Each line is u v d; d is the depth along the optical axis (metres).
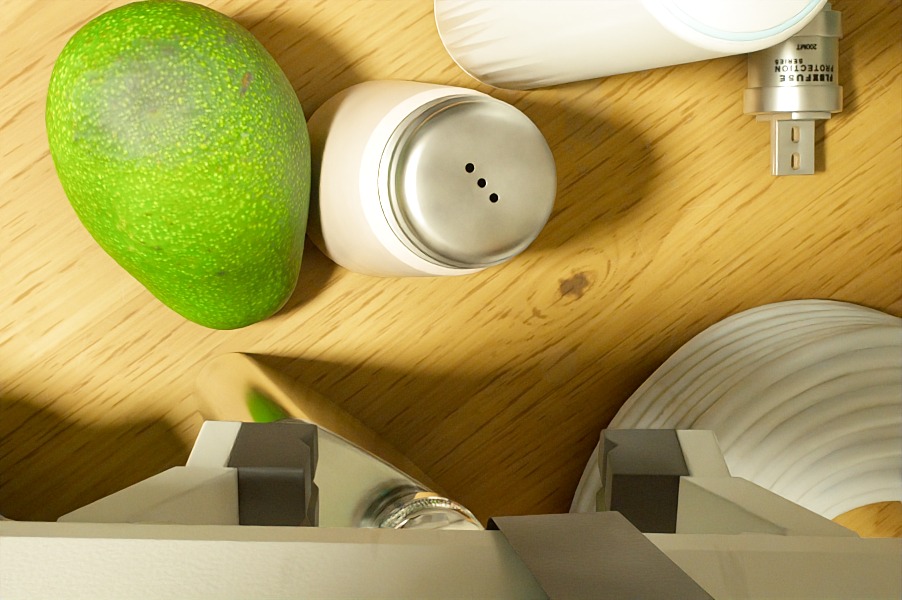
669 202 0.466
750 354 0.439
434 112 0.340
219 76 0.357
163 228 0.366
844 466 0.425
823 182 0.478
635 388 0.469
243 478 0.184
